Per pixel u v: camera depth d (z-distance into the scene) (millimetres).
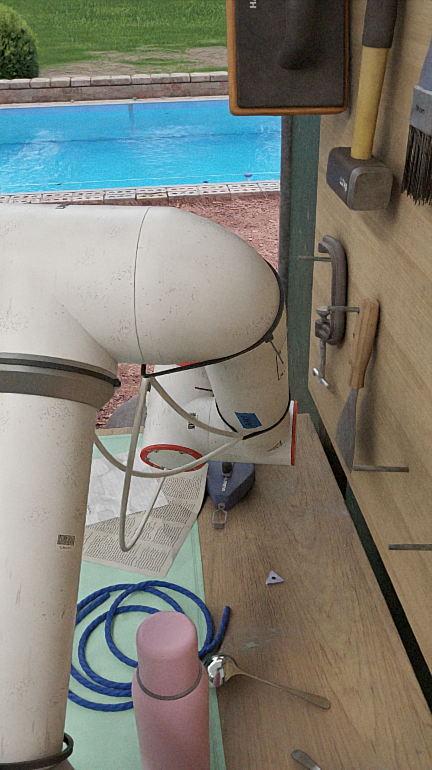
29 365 499
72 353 511
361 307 846
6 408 506
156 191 5462
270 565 982
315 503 1089
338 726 778
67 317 513
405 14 709
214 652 862
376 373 882
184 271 504
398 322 792
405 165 670
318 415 1813
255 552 1003
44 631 492
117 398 3063
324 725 779
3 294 510
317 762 744
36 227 521
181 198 5383
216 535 1034
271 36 864
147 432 907
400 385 800
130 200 5351
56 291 510
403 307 773
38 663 487
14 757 471
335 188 792
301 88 880
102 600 927
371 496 940
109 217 523
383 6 694
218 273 513
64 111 8567
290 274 2017
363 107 743
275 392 692
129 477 616
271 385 665
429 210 685
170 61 12099
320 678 829
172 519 1062
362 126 751
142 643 638
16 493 496
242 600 930
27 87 8797
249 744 762
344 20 870
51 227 520
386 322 831
